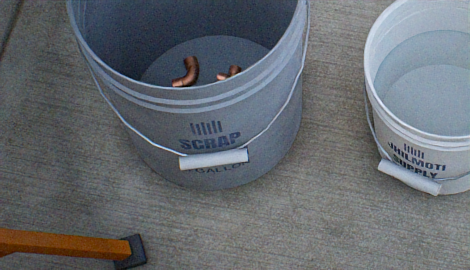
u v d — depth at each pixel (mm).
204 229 1847
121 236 1841
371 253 1832
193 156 1720
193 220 1853
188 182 1852
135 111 1660
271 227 1849
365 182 1883
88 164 1893
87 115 1930
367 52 1724
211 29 1976
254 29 1952
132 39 1876
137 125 1715
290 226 1850
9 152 1901
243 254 1830
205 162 1718
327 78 1963
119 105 1696
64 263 1821
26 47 1983
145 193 1872
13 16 2015
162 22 1913
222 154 1721
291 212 1860
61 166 1891
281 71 1637
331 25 2006
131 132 1788
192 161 1716
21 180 1880
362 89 1954
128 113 1692
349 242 1840
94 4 1715
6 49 1984
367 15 2015
